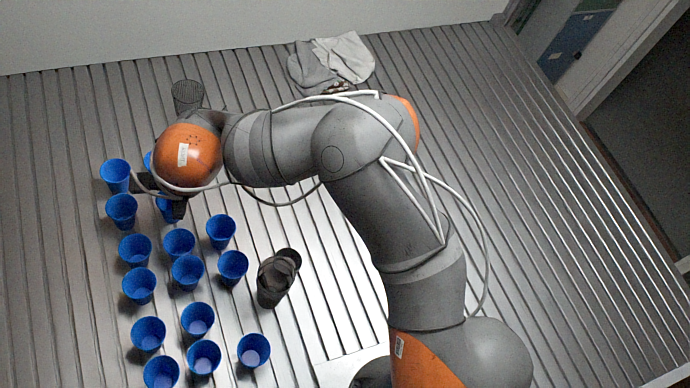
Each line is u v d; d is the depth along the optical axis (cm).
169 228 129.7
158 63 157.0
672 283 150.2
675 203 273.4
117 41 148.3
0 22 129.9
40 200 127.2
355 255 135.5
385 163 71.4
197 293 122.5
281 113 88.0
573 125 177.1
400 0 173.3
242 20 157.4
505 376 78.4
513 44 195.4
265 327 121.3
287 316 123.6
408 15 180.9
